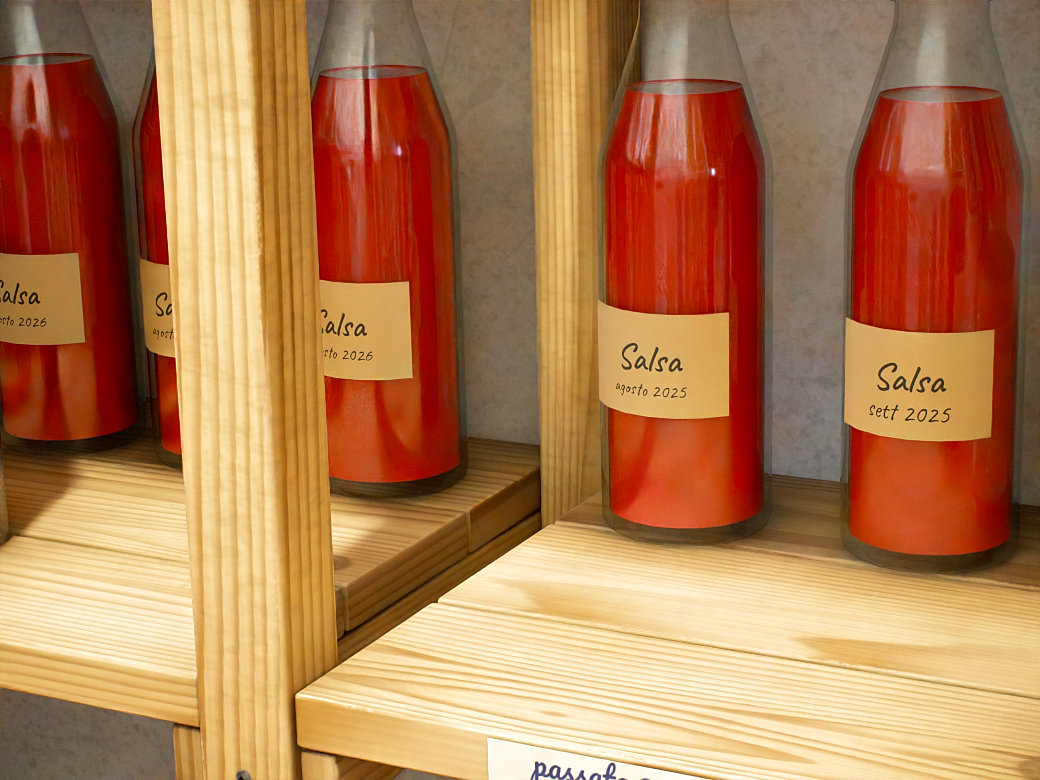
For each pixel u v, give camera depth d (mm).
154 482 1084
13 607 923
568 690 825
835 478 1067
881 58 1006
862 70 1011
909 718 793
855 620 886
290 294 803
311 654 840
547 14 1028
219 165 780
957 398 907
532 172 1100
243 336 794
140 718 1305
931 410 909
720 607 903
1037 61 974
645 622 889
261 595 819
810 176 1035
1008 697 809
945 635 868
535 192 1054
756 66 1034
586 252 1049
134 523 1025
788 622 885
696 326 942
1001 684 820
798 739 778
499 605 912
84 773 1336
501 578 942
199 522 824
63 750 1340
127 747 1315
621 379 962
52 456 1131
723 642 867
